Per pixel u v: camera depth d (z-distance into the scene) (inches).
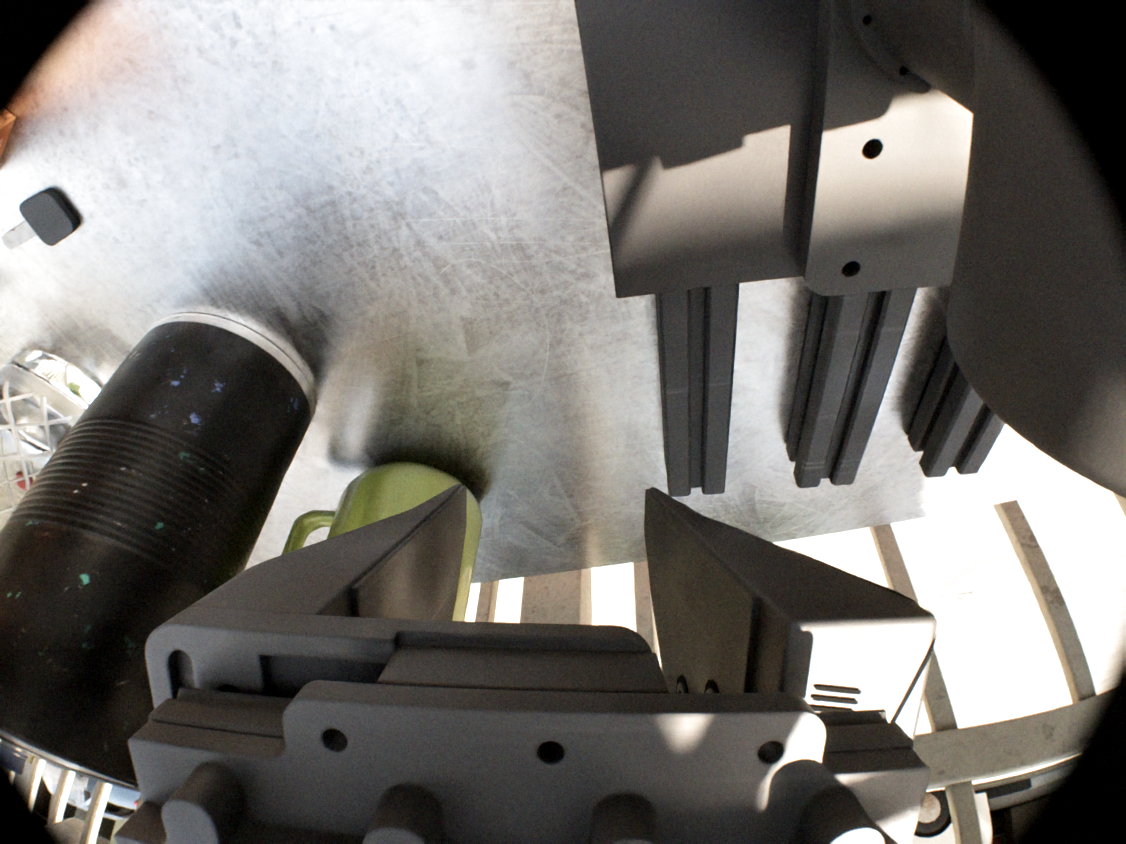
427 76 6.99
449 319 10.06
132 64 6.80
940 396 9.93
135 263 9.45
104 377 11.84
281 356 10.87
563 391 11.24
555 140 7.56
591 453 12.68
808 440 10.18
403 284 9.55
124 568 7.20
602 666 2.23
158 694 2.40
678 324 8.36
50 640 6.17
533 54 6.72
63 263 9.47
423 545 4.07
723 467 10.87
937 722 13.25
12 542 6.82
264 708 2.25
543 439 12.42
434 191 8.24
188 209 8.61
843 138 5.55
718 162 6.27
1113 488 2.09
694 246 7.12
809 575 3.08
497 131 7.51
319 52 6.78
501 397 11.50
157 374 9.14
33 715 5.61
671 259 7.29
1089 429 2.06
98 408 8.63
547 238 8.72
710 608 3.49
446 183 8.14
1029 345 2.19
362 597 2.97
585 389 11.16
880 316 8.00
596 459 12.83
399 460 13.39
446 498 4.91
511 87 7.05
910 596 15.61
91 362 11.49
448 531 4.80
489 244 8.87
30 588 6.40
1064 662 12.75
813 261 6.71
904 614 2.52
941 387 9.80
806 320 9.51
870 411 9.43
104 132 7.57
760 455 12.32
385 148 7.77
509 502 14.44
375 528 3.95
